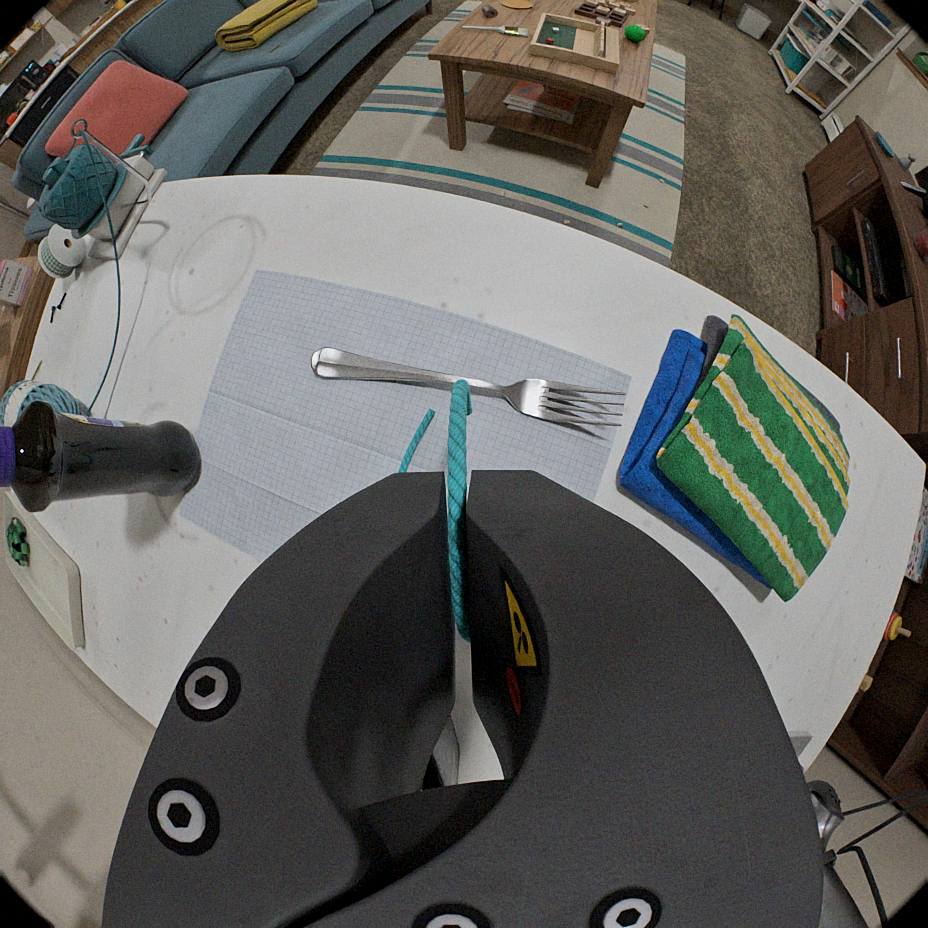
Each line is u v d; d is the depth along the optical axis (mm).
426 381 240
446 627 81
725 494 200
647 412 239
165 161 601
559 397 240
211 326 256
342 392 251
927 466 472
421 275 250
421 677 71
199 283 256
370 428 251
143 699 265
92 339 262
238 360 254
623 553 50
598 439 246
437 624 75
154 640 262
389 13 752
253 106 618
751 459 199
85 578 265
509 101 849
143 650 263
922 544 496
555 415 240
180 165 604
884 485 235
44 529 266
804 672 241
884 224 596
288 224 253
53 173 120
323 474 252
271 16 485
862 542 237
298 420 253
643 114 968
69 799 97
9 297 408
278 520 254
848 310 884
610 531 57
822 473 197
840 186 684
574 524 60
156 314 258
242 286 254
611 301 245
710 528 222
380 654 53
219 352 255
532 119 858
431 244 249
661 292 244
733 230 970
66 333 264
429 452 250
